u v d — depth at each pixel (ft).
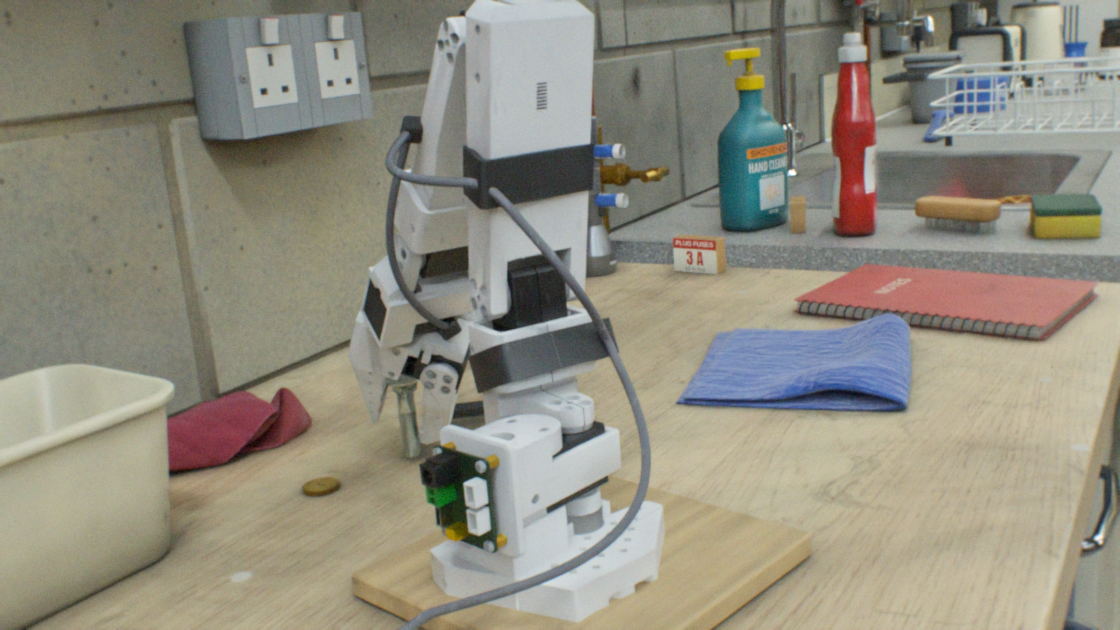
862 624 1.548
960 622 1.533
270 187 2.914
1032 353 2.639
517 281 1.665
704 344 2.926
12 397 2.019
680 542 1.743
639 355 2.876
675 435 2.305
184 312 2.692
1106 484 2.739
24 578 1.703
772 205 4.389
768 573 1.656
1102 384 2.398
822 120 6.994
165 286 2.638
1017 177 5.845
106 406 2.033
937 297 3.050
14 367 2.311
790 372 2.580
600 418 2.440
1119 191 4.586
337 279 3.160
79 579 1.784
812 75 6.825
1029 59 9.439
